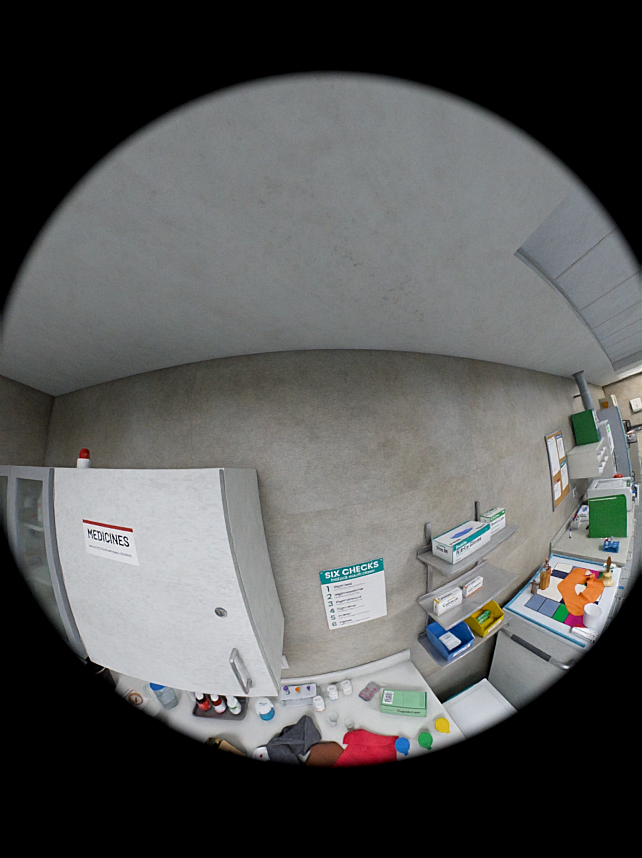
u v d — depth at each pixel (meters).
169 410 0.601
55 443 0.407
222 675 0.165
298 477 0.628
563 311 0.422
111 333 0.353
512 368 1.018
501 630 0.385
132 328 0.381
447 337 0.726
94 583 0.158
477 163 0.111
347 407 0.717
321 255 0.355
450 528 0.657
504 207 0.171
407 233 0.294
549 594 0.375
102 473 0.241
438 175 0.154
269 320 0.553
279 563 0.538
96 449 0.481
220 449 0.606
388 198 0.217
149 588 0.202
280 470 0.624
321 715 0.222
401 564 0.593
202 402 0.633
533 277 0.325
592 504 0.563
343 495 0.635
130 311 0.324
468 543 0.482
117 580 0.183
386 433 0.716
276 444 0.644
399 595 0.554
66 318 0.211
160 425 0.580
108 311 0.283
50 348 0.241
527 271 0.313
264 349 0.702
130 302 0.300
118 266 0.199
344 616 0.501
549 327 0.552
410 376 0.802
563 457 0.938
